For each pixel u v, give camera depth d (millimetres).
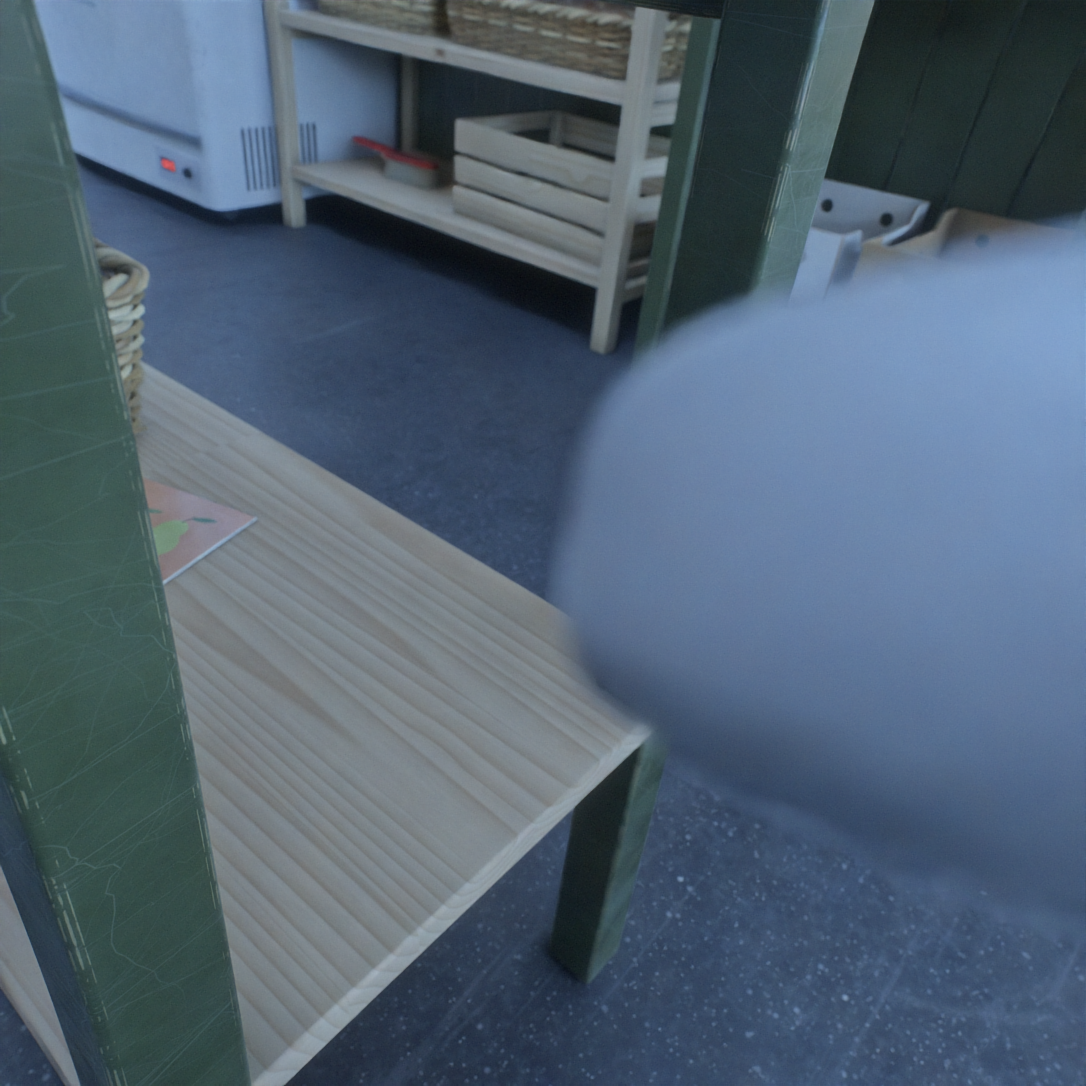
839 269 1518
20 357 169
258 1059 378
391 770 507
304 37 2209
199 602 615
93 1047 290
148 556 210
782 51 352
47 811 222
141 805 246
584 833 658
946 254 1750
